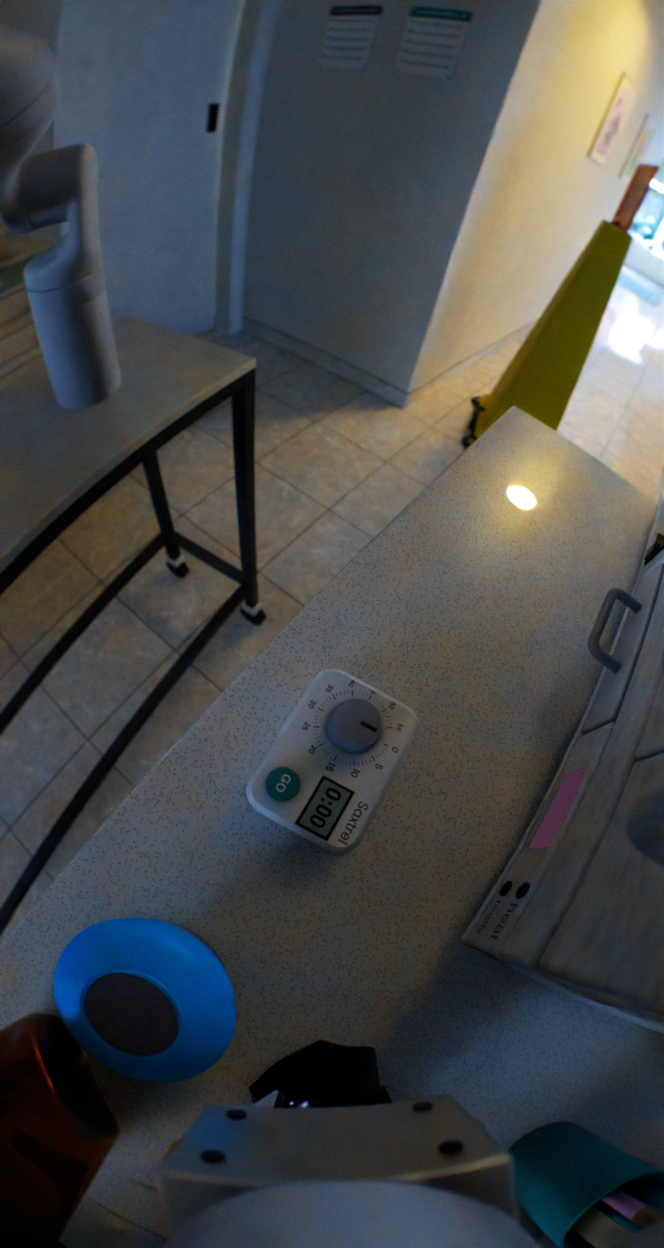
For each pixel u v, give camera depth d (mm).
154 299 1515
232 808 226
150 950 143
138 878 197
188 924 191
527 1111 156
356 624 293
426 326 1479
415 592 313
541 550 356
